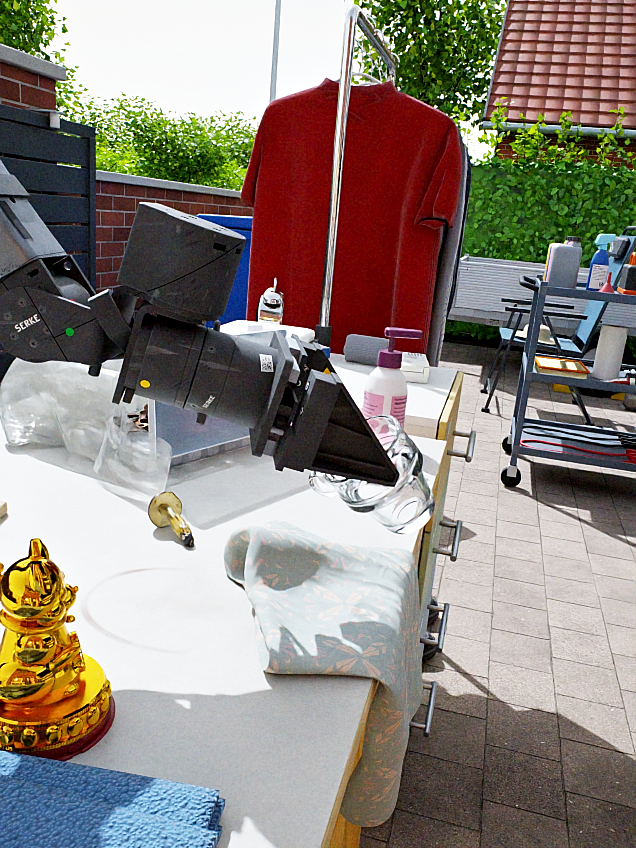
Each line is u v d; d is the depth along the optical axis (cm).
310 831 36.3
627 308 507.6
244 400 50.0
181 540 65.2
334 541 68.8
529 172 637.5
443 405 116.5
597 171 623.5
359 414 48.7
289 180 160.5
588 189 628.7
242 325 129.9
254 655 50.1
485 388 489.8
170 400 50.2
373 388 96.1
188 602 56.0
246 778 39.3
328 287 151.4
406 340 160.8
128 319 52.4
